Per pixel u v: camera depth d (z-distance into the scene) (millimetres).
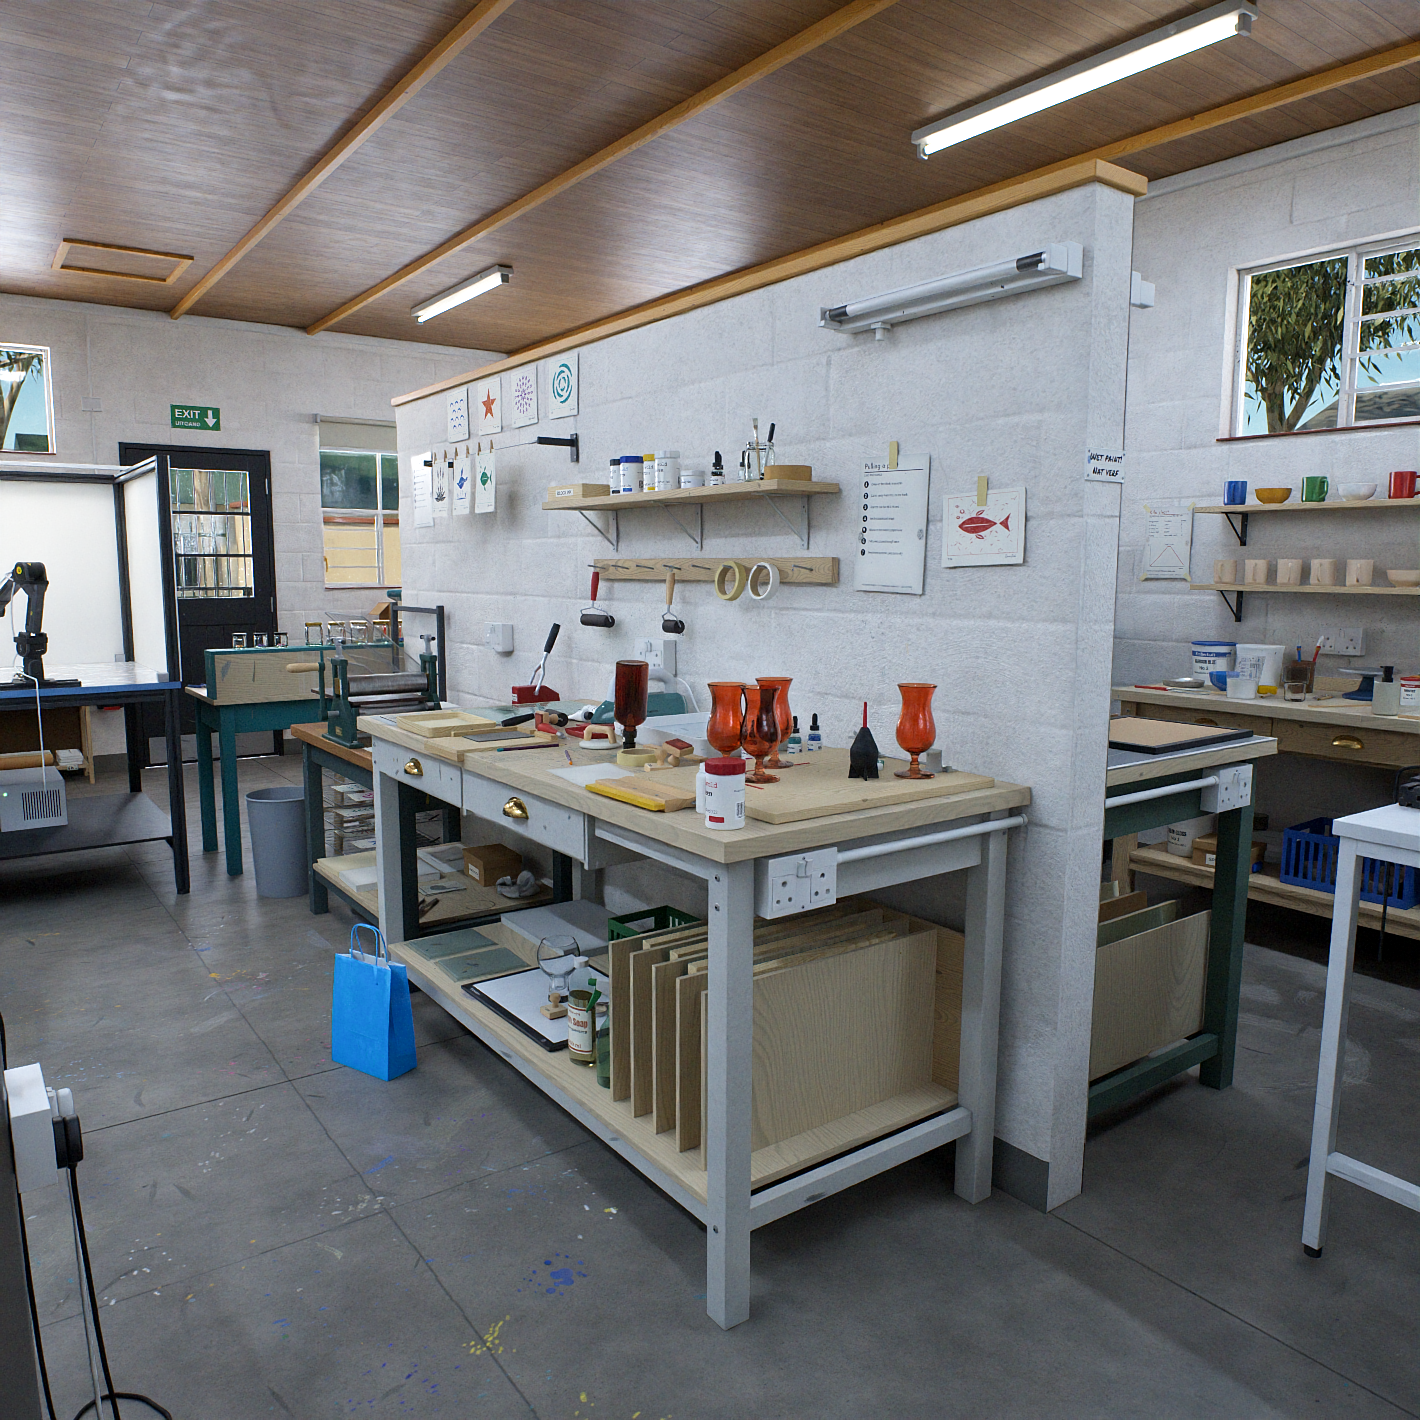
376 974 2780
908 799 1994
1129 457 4664
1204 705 3783
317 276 5966
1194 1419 1657
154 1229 2132
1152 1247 2090
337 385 7475
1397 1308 1904
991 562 2172
